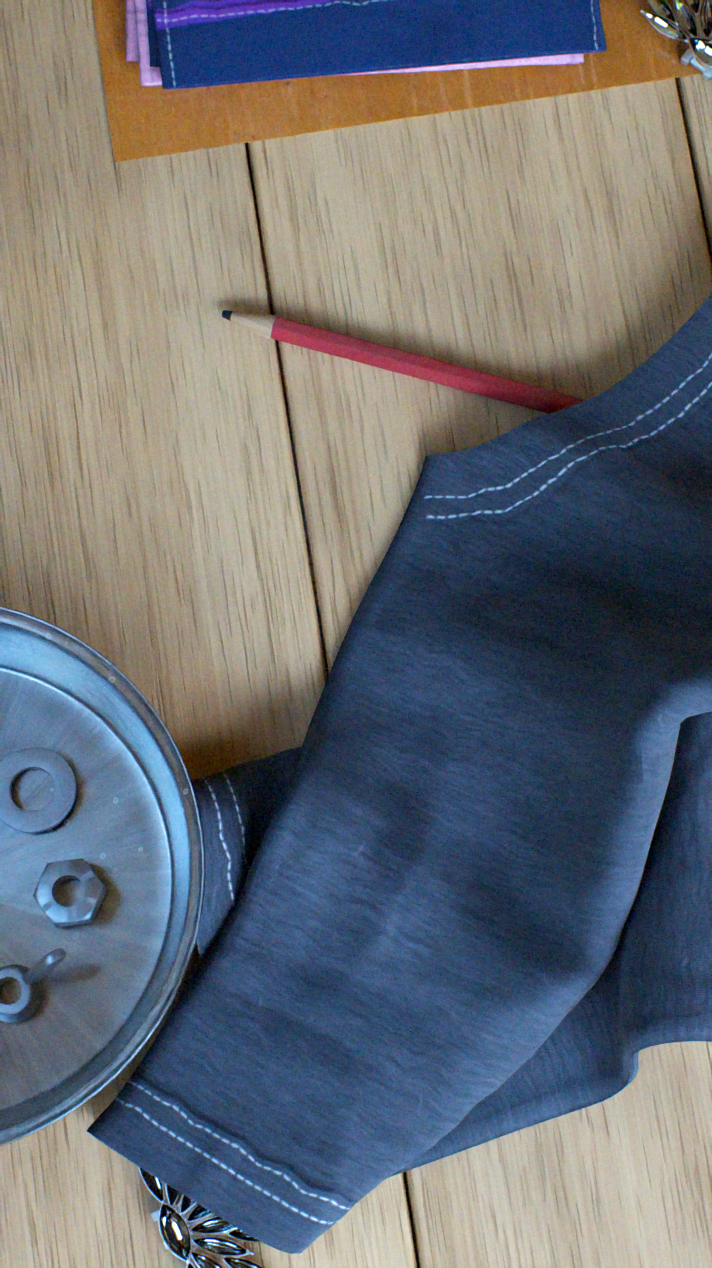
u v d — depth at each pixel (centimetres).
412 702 69.1
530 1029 65.3
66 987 67.2
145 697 65.9
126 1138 66.4
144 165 73.9
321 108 74.1
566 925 66.0
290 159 73.8
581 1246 66.5
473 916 66.4
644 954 64.5
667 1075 67.5
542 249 73.0
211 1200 65.7
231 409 72.1
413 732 68.8
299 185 73.6
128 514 71.5
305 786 66.8
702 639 65.6
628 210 73.2
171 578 71.0
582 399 71.2
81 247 73.4
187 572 71.0
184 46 73.3
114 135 74.1
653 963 64.2
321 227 73.3
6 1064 66.8
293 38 73.2
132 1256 66.7
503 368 72.2
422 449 71.7
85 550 71.2
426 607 69.8
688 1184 66.8
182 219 73.5
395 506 71.3
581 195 73.4
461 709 68.6
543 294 72.7
